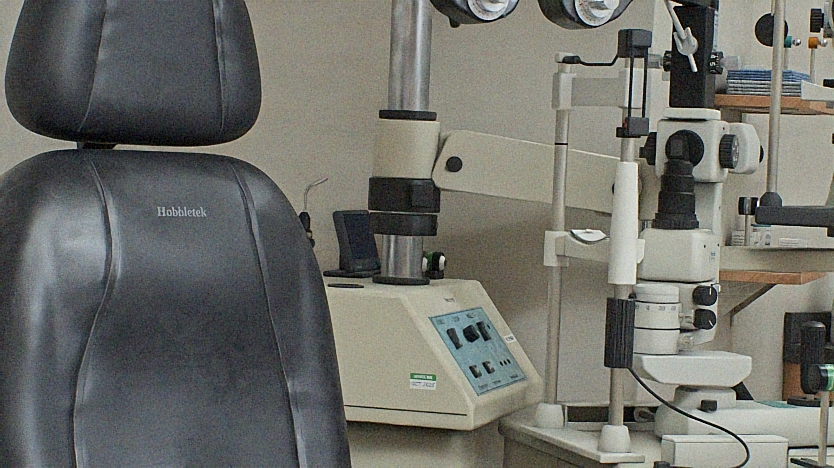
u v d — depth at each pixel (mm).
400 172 2853
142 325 2328
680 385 2669
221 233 2410
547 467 2690
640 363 2596
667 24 3156
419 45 2867
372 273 3021
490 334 2935
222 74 2476
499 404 2802
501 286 3135
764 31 2967
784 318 4084
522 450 2776
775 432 2627
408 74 2866
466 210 3149
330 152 3212
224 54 2475
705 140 2722
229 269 2405
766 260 3026
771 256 3030
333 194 3212
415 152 2854
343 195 3207
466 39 3144
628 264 2473
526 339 3126
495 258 3137
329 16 3208
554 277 2680
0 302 2242
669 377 2602
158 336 2345
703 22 2714
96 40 2355
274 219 2476
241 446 2411
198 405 2379
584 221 3096
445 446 2748
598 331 3093
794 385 4068
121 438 2305
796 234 4094
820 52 4112
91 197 2312
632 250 2474
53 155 2332
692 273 2669
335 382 2518
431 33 2887
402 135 2851
